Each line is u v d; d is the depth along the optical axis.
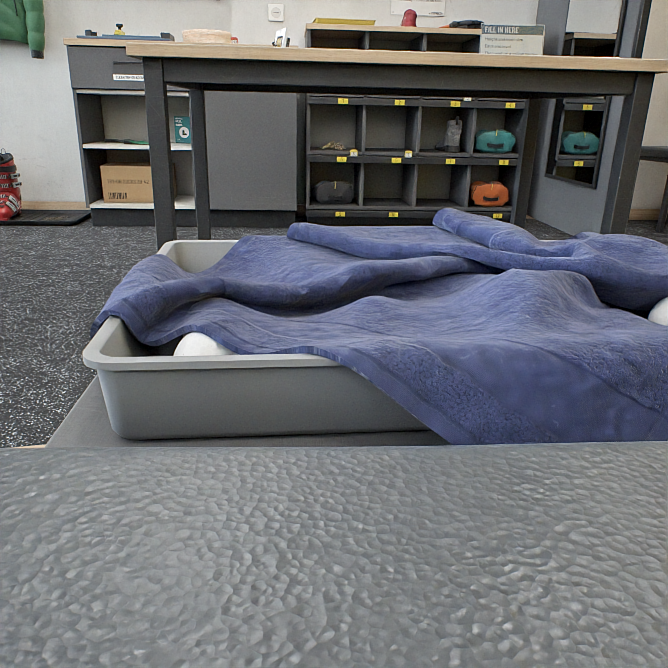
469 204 3.461
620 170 1.570
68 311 1.880
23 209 3.502
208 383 0.302
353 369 0.293
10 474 0.188
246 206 3.187
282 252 0.528
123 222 3.229
